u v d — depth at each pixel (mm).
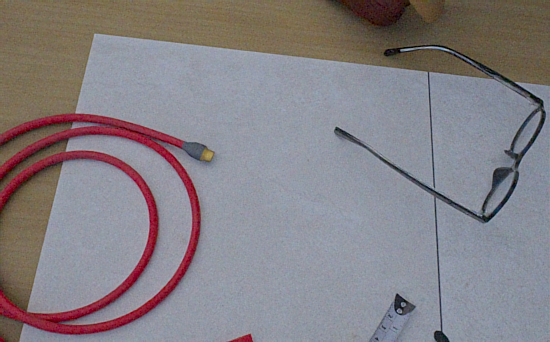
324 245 439
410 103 500
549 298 441
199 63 494
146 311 399
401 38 529
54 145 449
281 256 432
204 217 438
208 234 433
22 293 402
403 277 435
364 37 525
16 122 454
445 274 440
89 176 441
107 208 432
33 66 476
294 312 416
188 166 453
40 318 386
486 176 478
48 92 468
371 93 500
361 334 414
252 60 501
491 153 488
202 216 438
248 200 447
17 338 389
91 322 398
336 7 535
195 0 521
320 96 493
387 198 460
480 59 529
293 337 408
